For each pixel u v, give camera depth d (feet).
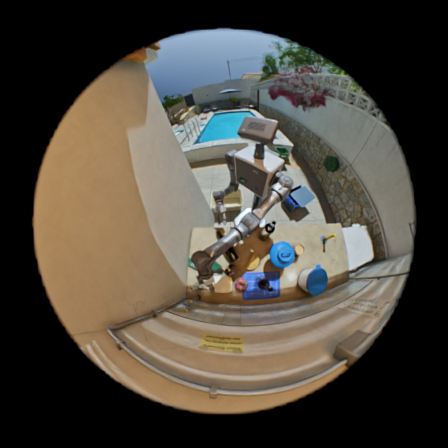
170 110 26.795
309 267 2.122
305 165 7.568
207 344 0.706
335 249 2.092
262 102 13.277
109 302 0.512
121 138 0.685
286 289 2.033
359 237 2.019
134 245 1.139
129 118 0.646
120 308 0.620
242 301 2.103
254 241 2.697
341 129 2.312
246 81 16.333
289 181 1.591
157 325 0.864
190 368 0.301
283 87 4.893
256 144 1.503
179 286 2.174
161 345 0.508
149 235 1.470
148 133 1.127
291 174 7.221
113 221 0.819
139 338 0.463
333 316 0.639
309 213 5.656
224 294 2.239
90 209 0.504
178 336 0.768
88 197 0.466
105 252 0.668
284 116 8.380
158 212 1.716
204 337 0.844
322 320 0.703
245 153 1.886
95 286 0.421
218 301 2.175
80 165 0.285
